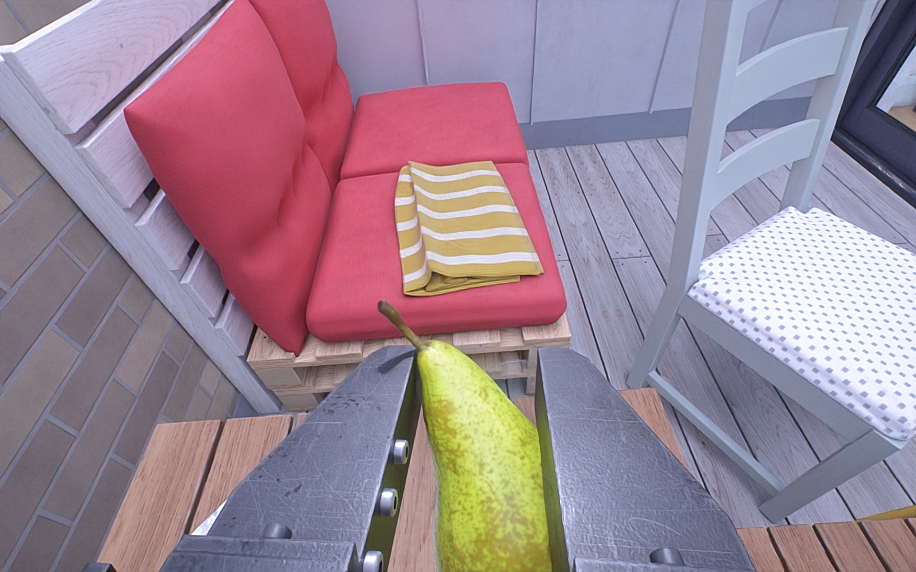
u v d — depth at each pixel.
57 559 0.657
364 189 1.302
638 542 0.086
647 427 0.111
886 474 1.053
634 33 1.796
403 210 1.164
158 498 0.450
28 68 0.579
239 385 1.173
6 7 0.648
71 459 0.693
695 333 1.364
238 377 1.144
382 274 1.046
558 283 1.013
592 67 1.889
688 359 1.305
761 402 1.198
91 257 0.761
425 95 1.682
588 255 1.633
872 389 0.706
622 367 1.305
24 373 0.631
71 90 0.643
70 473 0.689
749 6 0.656
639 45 1.831
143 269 0.848
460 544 0.123
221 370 1.117
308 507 0.096
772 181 1.841
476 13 1.722
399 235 1.118
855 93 1.945
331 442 0.111
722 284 0.869
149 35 0.823
